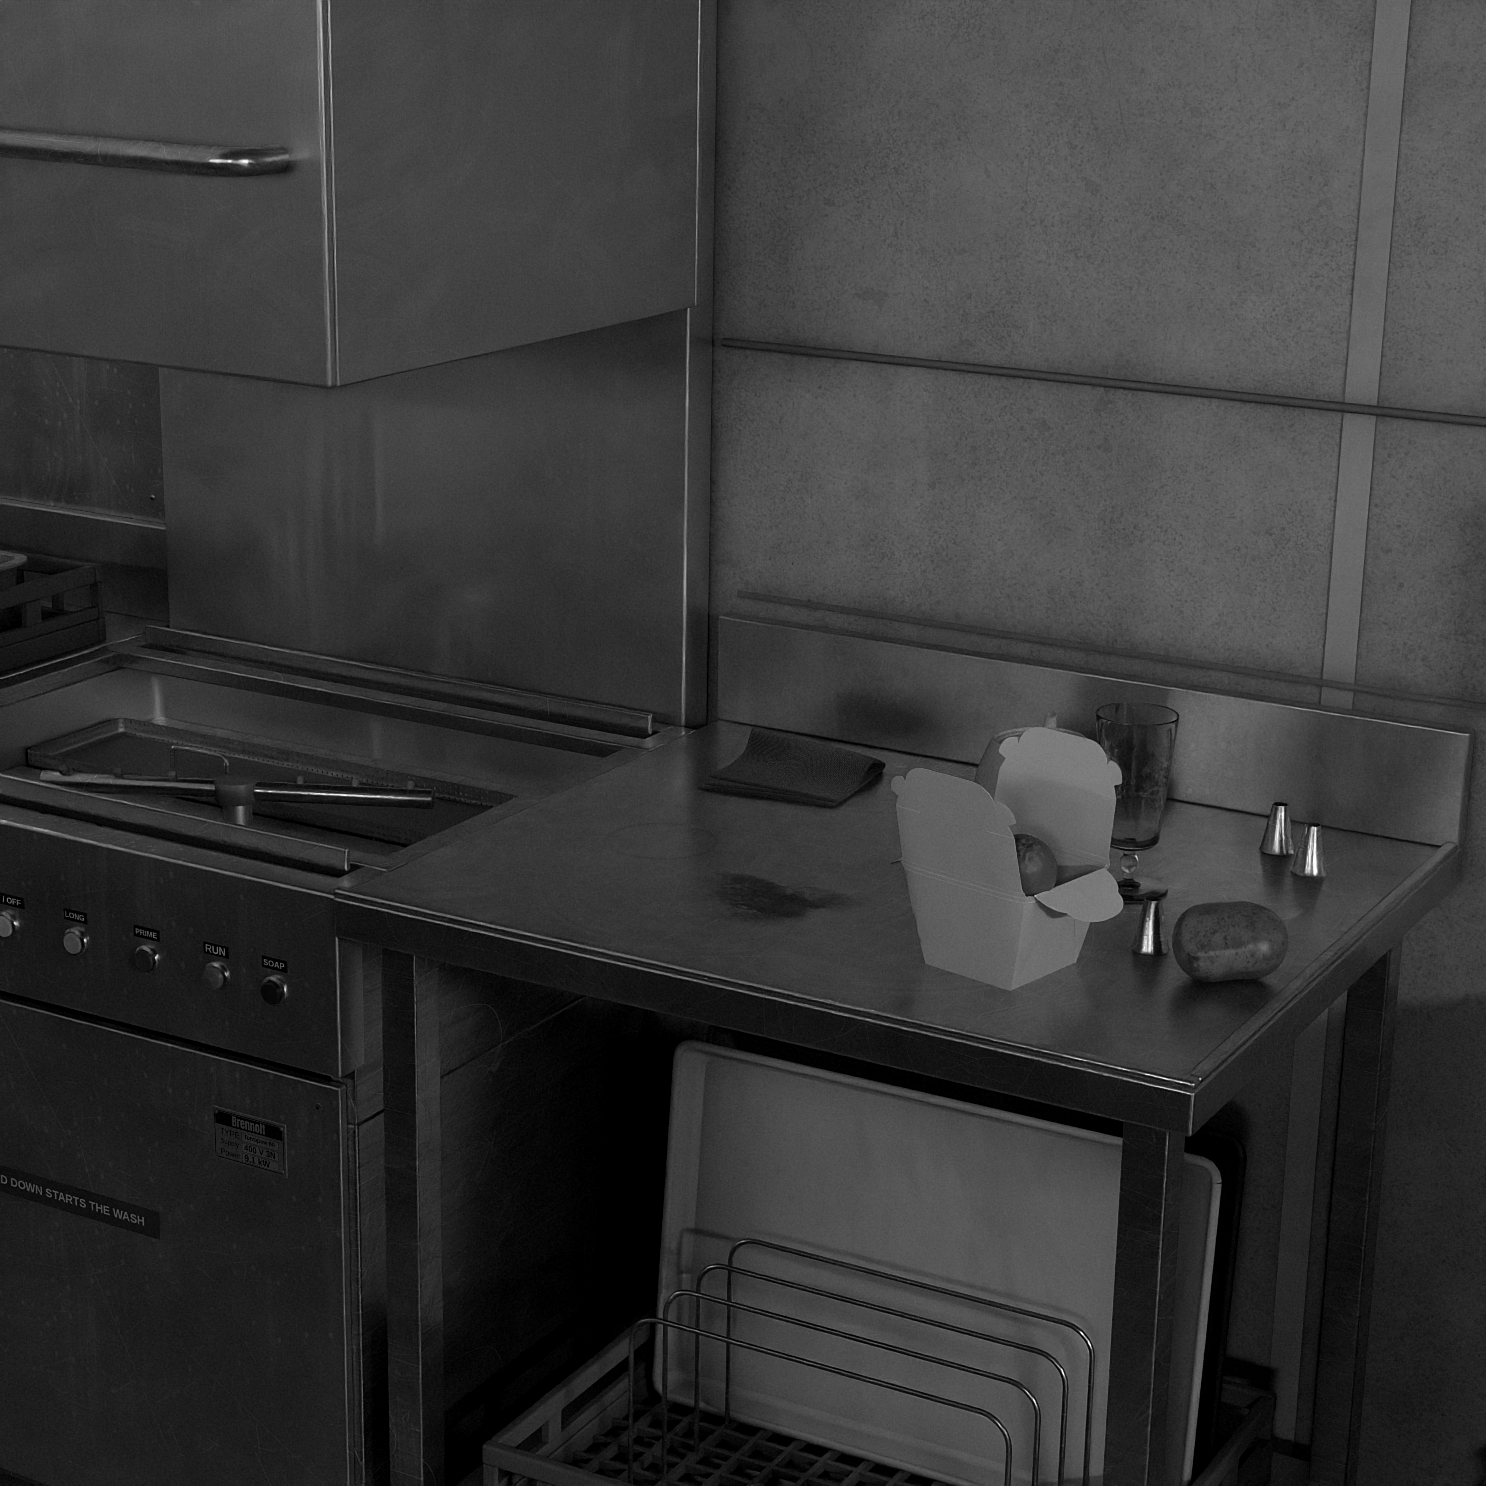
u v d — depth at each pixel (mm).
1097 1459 2918
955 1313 2971
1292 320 2850
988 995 2482
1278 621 2933
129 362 2683
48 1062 2960
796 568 3198
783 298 3124
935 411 3067
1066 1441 2931
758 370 3161
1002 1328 2948
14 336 2744
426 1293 2808
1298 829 2930
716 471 3218
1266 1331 3137
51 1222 3015
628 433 3197
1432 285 2774
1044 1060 2355
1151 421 2949
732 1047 3128
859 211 3055
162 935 2821
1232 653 2966
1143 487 2971
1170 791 3014
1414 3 2719
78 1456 3081
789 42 3048
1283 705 2929
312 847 2773
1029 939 2476
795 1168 3037
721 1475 2980
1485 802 2871
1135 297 2925
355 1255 2829
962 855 2468
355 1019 2758
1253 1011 2458
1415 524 2839
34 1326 3066
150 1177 2927
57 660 3470
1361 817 2916
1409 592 2858
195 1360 2958
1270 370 2874
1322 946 2611
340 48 2513
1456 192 2742
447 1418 3015
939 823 2470
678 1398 3111
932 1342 2989
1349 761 2908
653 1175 3317
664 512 3199
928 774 2453
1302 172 2810
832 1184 3018
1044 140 2933
